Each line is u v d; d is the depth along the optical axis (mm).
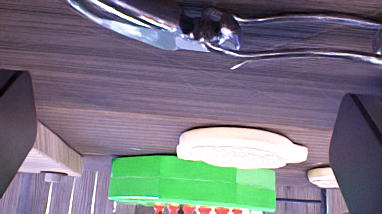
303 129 223
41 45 134
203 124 226
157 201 324
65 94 188
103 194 2737
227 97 175
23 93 106
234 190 327
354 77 143
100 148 333
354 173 98
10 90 98
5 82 99
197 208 411
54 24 118
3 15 115
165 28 93
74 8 84
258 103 181
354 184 98
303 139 246
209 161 281
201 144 228
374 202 87
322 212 2113
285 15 101
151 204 390
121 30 92
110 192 359
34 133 115
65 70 156
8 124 98
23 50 139
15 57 146
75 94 187
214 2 101
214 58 135
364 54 98
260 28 112
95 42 129
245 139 218
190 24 100
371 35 112
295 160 255
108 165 441
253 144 219
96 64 148
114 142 301
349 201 100
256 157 250
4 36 129
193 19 101
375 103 101
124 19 88
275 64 136
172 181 325
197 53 132
